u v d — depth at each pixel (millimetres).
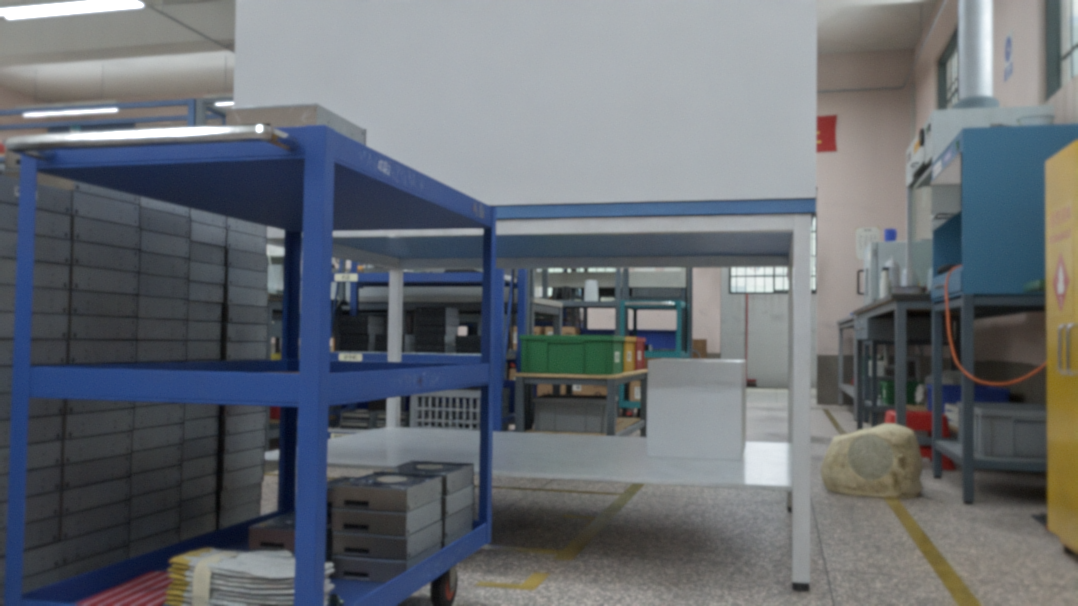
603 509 3125
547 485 3631
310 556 1247
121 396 1334
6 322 1445
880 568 2350
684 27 2220
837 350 8913
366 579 1649
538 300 4629
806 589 2117
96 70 9987
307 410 1257
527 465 2464
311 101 2458
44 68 9941
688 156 2205
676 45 2223
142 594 1530
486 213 1978
